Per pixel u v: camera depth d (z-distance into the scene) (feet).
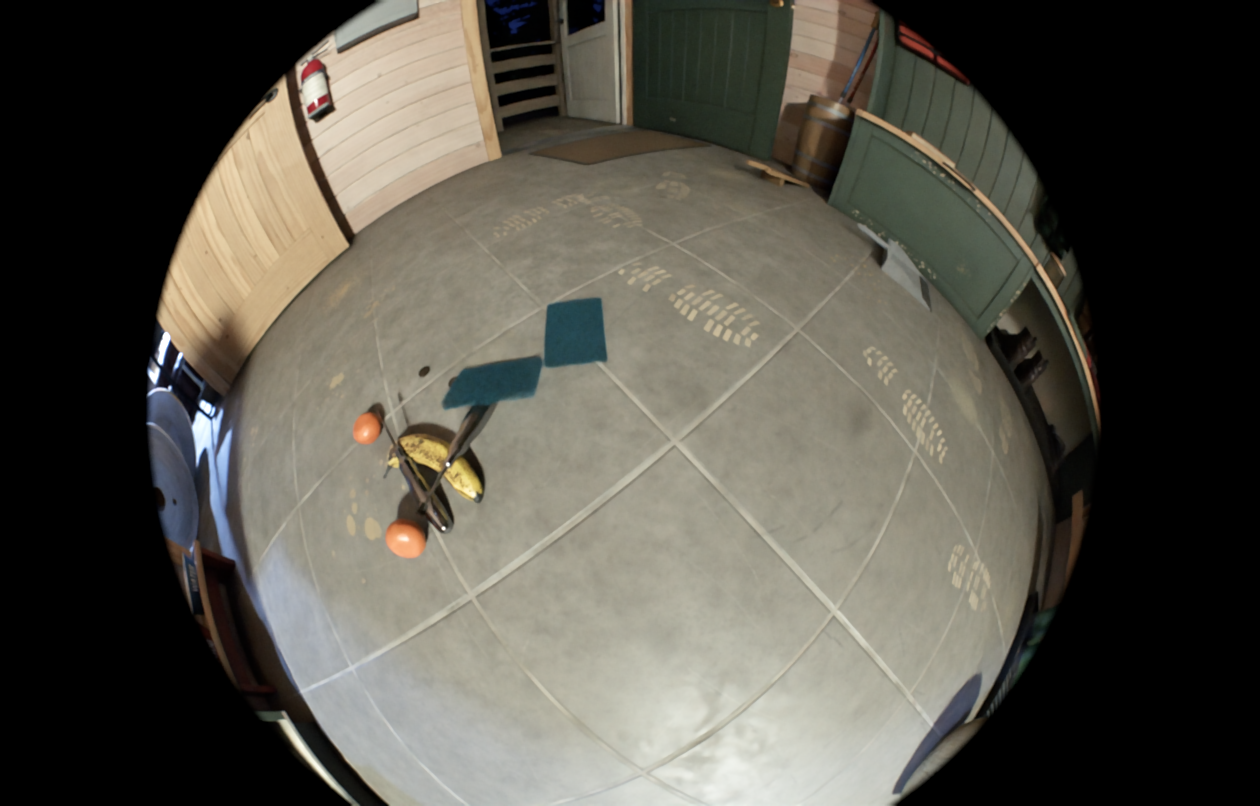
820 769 0.339
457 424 1.189
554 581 0.905
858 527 0.934
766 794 0.323
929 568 0.768
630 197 2.195
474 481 0.983
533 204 2.206
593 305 1.450
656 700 0.685
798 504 1.006
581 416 1.200
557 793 0.411
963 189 0.812
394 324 1.534
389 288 1.754
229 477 0.905
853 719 0.475
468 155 3.111
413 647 0.720
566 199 2.215
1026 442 0.942
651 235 1.845
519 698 0.673
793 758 0.437
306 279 2.111
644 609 0.858
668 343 1.371
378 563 0.876
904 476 1.014
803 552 0.916
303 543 0.844
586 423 1.185
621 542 0.971
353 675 0.556
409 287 1.719
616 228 1.900
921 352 1.401
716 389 1.251
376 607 0.777
